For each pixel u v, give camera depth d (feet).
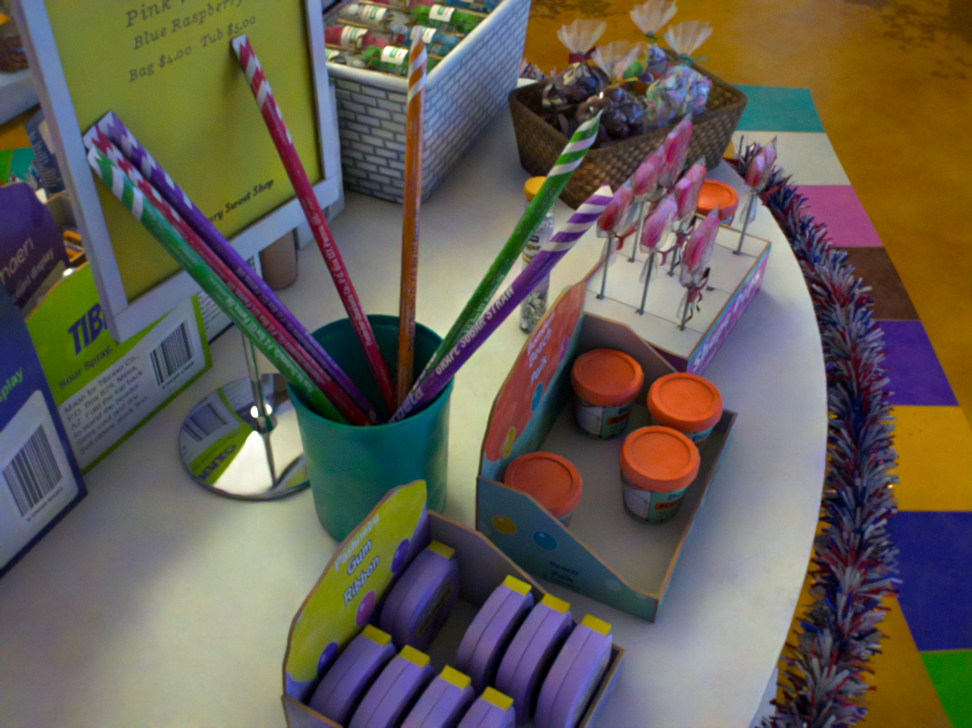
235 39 2.277
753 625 2.554
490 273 2.345
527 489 2.589
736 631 2.540
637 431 2.737
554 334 2.731
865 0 13.852
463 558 2.463
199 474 2.853
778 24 13.244
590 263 3.637
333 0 4.224
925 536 7.161
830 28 13.186
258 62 2.305
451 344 2.440
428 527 2.444
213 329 3.267
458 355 2.297
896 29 13.202
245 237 2.546
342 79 3.570
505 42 4.107
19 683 2.399
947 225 9.971
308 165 2.665
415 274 2.567
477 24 4.418
